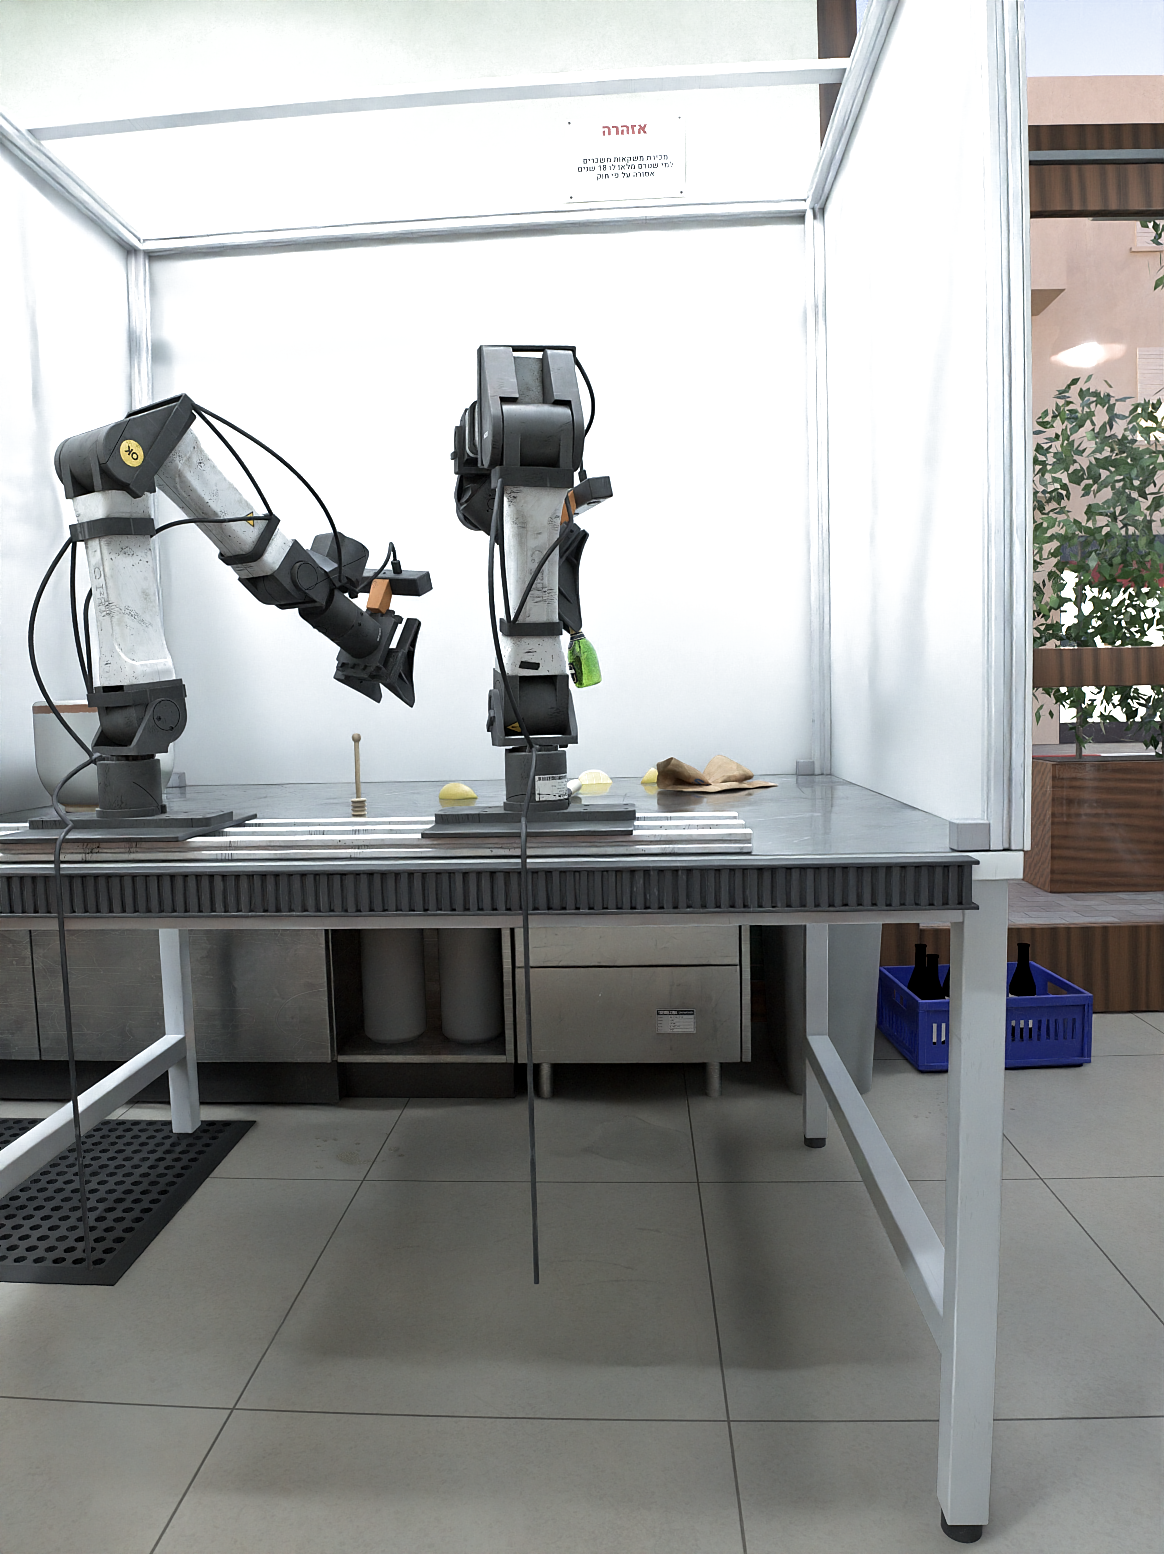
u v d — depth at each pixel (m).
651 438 1.835
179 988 1.926
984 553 0.897
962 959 0.918
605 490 1.207
